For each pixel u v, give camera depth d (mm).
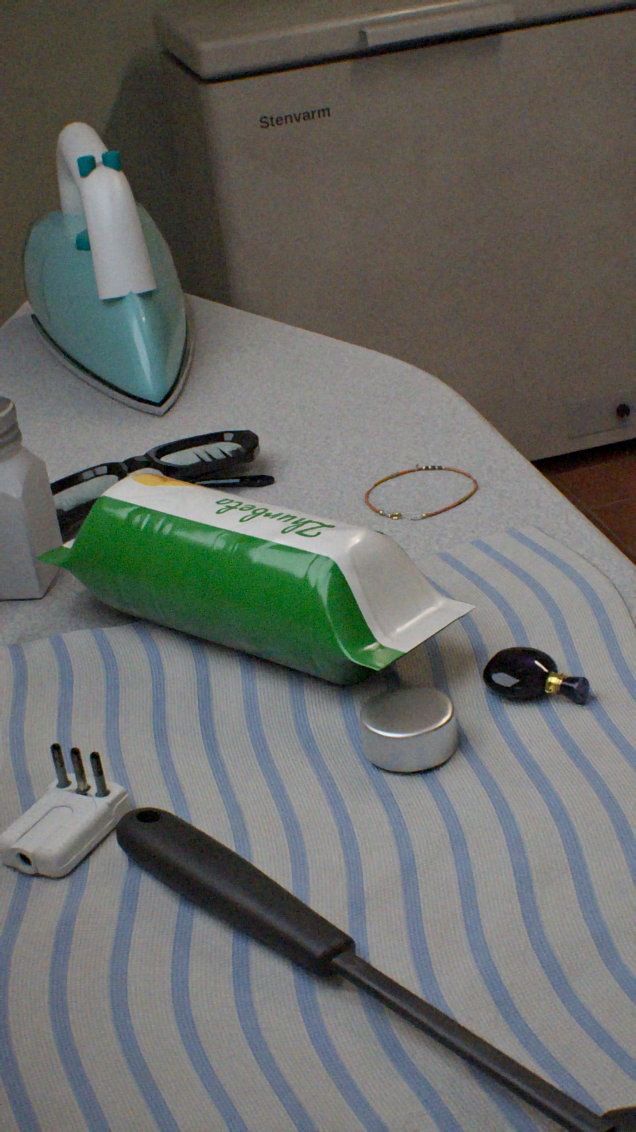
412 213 2707
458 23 2557
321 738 681
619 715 669
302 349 1115
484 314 2814
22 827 628
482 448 928
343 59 2594
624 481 2934
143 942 579
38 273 1183
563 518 836
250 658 745
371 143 2641
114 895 602
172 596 736
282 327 1162
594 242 2809
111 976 565
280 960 558
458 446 935
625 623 733
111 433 1021
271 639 702
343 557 682
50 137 2993
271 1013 538
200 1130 495
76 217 1205
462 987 536
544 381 2896
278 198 2641
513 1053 509
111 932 586
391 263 2734
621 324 2887
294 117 2593
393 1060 511
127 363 1047
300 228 2670
